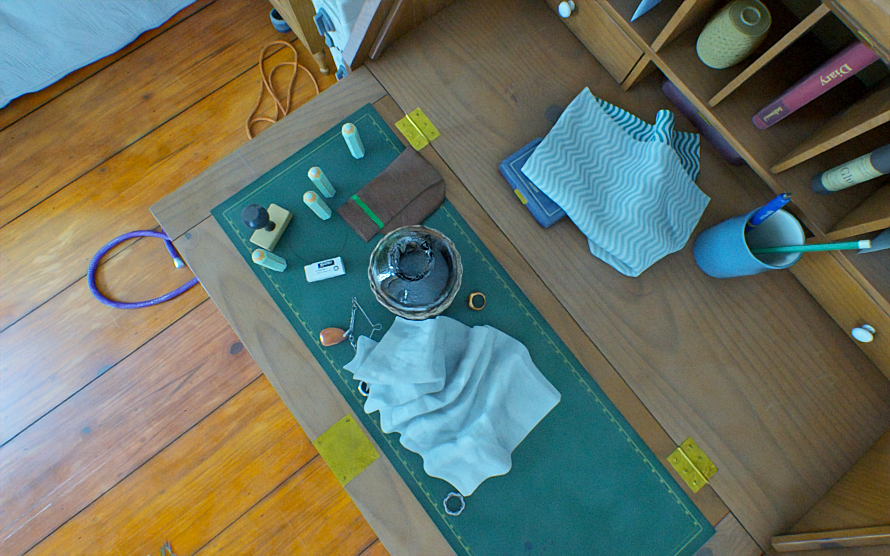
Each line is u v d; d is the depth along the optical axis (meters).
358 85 0.537
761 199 0.528
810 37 0.481
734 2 0.424
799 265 0.492
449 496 0.453
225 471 1.154
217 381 1.193
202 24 1.385
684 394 0.484
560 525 0.455
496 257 0.504
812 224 0.444
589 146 0.528
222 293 0.487
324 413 0.468
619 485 0.464
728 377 0.489
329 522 1.140
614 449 0.470
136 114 1.323
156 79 1.346
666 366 0.488
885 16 0.258
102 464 1.147
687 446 0.473
